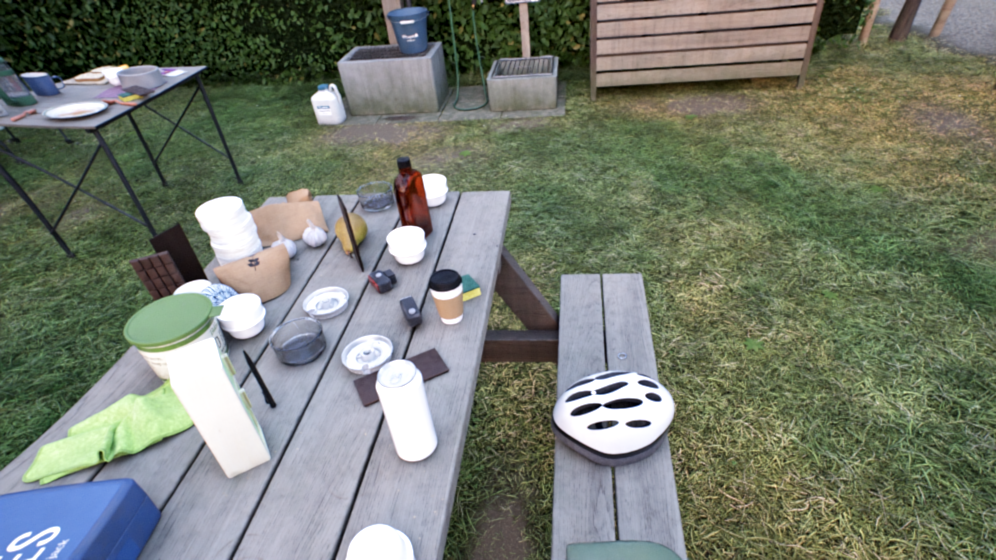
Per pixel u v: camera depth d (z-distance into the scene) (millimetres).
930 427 1726
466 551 1530
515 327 2254
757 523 1537
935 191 2794
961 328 2057
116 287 2734
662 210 2889
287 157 3824
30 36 5104
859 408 1813
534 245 2733
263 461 913
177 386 773
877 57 4388
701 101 4053
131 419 983
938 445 1687
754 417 1809
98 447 964
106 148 2561
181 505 865
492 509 1632
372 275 1269
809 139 3411
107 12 4849
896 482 1604
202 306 1078
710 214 2821
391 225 1501
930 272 2313
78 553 722
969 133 3265
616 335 1528
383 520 816
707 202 2919
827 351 1998
